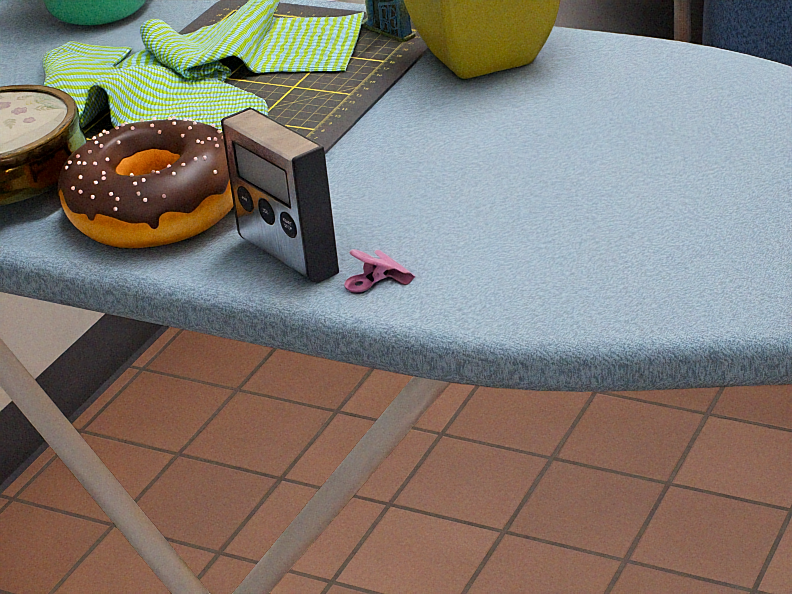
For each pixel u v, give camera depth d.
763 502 2.212
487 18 1.148
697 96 1.138
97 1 1.288
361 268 1.000
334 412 2.445
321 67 1.208
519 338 0.930
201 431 2.434
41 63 1.265
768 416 2.355
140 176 1.023
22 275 1.045
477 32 1.152
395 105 1.163
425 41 1.209
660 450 2.315
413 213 1.046
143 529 1.366
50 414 1.347
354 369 2.526
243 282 0.998
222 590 2.162
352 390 2.484
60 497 2.340
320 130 1.138
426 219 1.039
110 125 1.169
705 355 0.914
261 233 1.009
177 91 1.189
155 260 1.026
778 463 2.273
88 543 2.257
